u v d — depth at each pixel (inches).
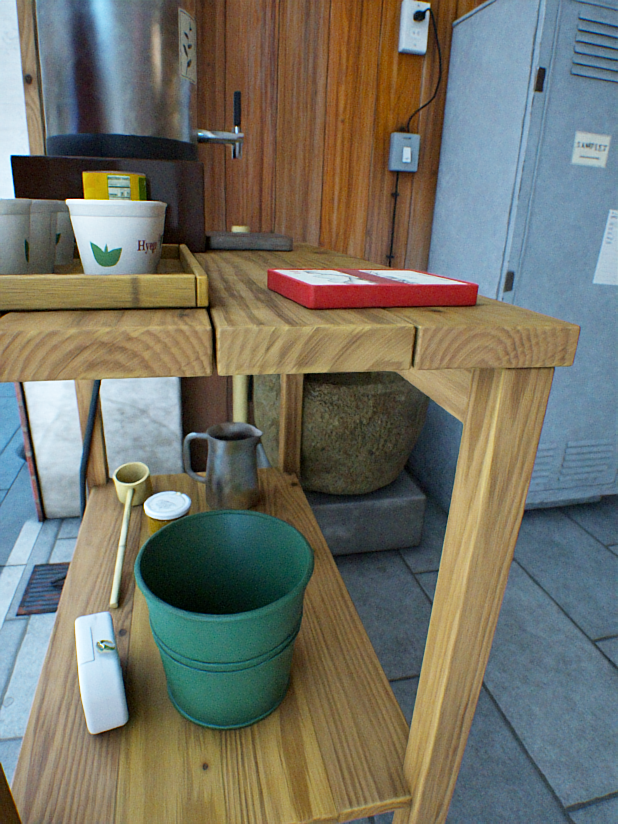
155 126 28.51
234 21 50.11
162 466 58.13
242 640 21.40
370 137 57.17
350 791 21.62
